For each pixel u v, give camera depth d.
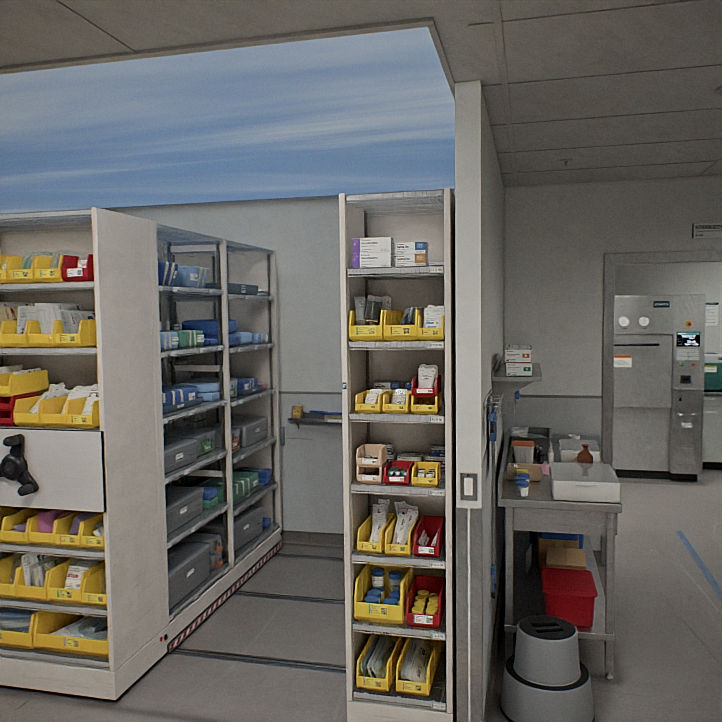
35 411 3.406
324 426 5.482
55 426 3.315
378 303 2.940
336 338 5.409
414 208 3.244
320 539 5.550
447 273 2.788
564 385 5.028
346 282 2.899
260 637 3.983
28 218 3.237
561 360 5.020
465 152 2.739
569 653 3.075
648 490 7.099
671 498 6.788
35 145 3.650
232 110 3.072
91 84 2.703
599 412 4.982
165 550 3.750
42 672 3.389
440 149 3.862
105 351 3.217
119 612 3.333
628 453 7.586
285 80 2.686
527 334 5.065
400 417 2.885
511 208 5.030
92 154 3.870
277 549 5.393
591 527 3.483
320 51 2.394
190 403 4.148
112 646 3.282
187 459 4.065
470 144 2.732
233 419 5.275
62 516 3.423
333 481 5.495
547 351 5.039
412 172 4.486
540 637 3.087
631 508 6.465
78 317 3.339
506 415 5.140
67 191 5.001
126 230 3.381
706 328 8.447
